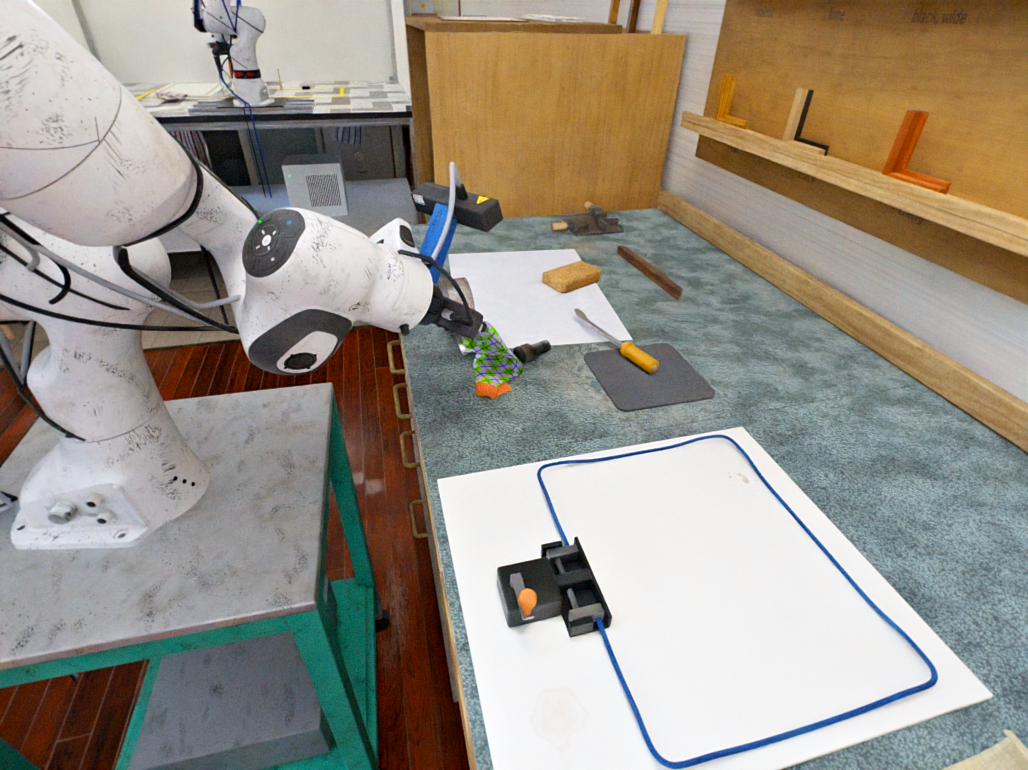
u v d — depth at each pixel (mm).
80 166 320
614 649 477
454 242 1291
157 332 2587
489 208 586
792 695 447
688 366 856
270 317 512
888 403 793
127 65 3332
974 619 513
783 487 642
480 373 809
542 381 823
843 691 451
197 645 609
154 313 2741
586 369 852
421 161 1797
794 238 1111
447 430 725
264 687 961
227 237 543
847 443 718
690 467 667
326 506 768
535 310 1011
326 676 701
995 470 681
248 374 2313
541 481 627
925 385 843
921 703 444
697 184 1414
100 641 569
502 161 1392
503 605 496
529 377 831
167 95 2869
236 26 2407
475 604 510
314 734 917
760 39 1106
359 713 829
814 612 509
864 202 923
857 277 977
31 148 300
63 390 574
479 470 664
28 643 566
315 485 756
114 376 595
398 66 3543
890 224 882
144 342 2511
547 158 1417
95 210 342
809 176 1030
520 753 409
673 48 1342
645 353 841
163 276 558
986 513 622
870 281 952
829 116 968
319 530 693
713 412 768
